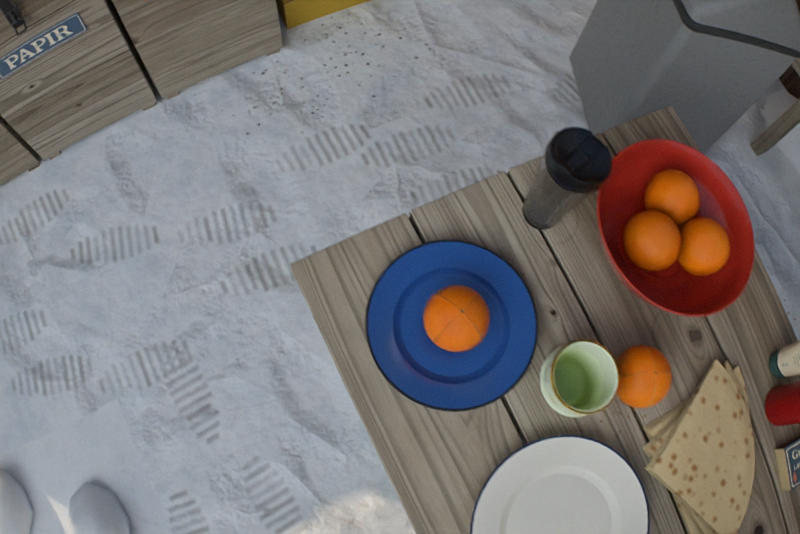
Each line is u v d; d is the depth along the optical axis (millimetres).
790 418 627
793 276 1492
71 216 1496
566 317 706
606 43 1343
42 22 1050
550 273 717
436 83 1590
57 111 1355
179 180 1518
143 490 1350
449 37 1626
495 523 642
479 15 1648
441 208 733
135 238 1484
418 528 652
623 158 685
